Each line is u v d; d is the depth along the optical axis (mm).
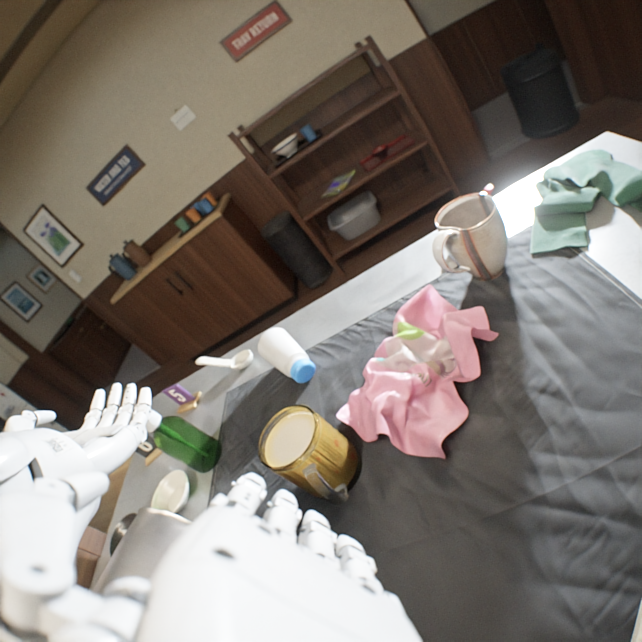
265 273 2475
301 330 699
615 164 454
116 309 3088
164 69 1975
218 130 2241
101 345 4234
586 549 214
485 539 272
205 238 2305
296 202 2526
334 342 608
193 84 2049
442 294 526
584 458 263
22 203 2437
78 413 3835
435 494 332
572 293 380
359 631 67
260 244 2547
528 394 340
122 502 658
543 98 1943
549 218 479
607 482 237
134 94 2054
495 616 221
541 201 484
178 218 2609
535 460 292
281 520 140
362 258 2535
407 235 2382
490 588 240
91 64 1901
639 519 202
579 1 1621
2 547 58
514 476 295
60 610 51
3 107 1861
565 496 253
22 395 3320
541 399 327
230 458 560
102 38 1810
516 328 404
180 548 75
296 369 556
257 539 92
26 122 2071
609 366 299
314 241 2326
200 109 2150
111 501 898
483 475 315
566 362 334
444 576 269
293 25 1856
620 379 283
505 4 2595
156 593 58
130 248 2454
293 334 707
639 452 233
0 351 3308
